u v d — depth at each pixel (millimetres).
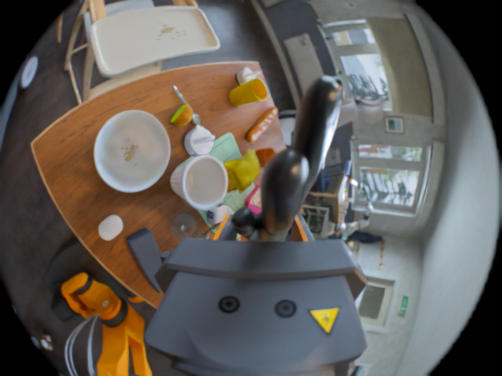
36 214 354
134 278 294
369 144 2052
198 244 84
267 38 1725
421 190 1656
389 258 2131
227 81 444
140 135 280
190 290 58
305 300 51
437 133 989
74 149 184
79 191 203
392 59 926
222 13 1080
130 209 292
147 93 281
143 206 315
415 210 1904
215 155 446
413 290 1337
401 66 893
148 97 285
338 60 1584
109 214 256
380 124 1676
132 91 253
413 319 940
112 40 167
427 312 695
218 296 56
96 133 216
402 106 1246
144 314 905
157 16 218
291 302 51
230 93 452
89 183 219
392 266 1971
